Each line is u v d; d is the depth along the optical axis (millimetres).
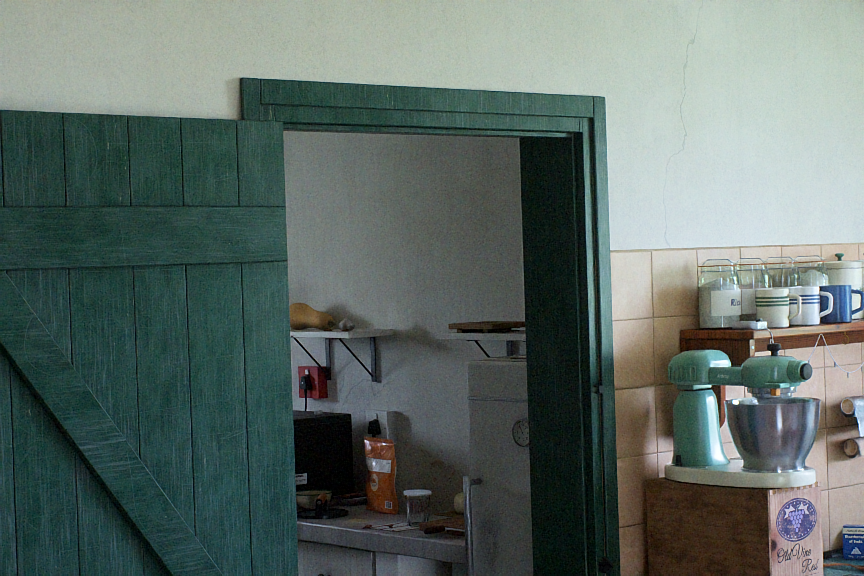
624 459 4372
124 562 3339
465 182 6149
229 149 3530
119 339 3336
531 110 4151
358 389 6612
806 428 4120
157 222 3377
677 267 4509
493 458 5159
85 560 3277
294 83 3692
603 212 4311
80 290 3276
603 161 4312
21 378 3184
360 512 6093
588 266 4289
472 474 5227
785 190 4811
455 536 5494
